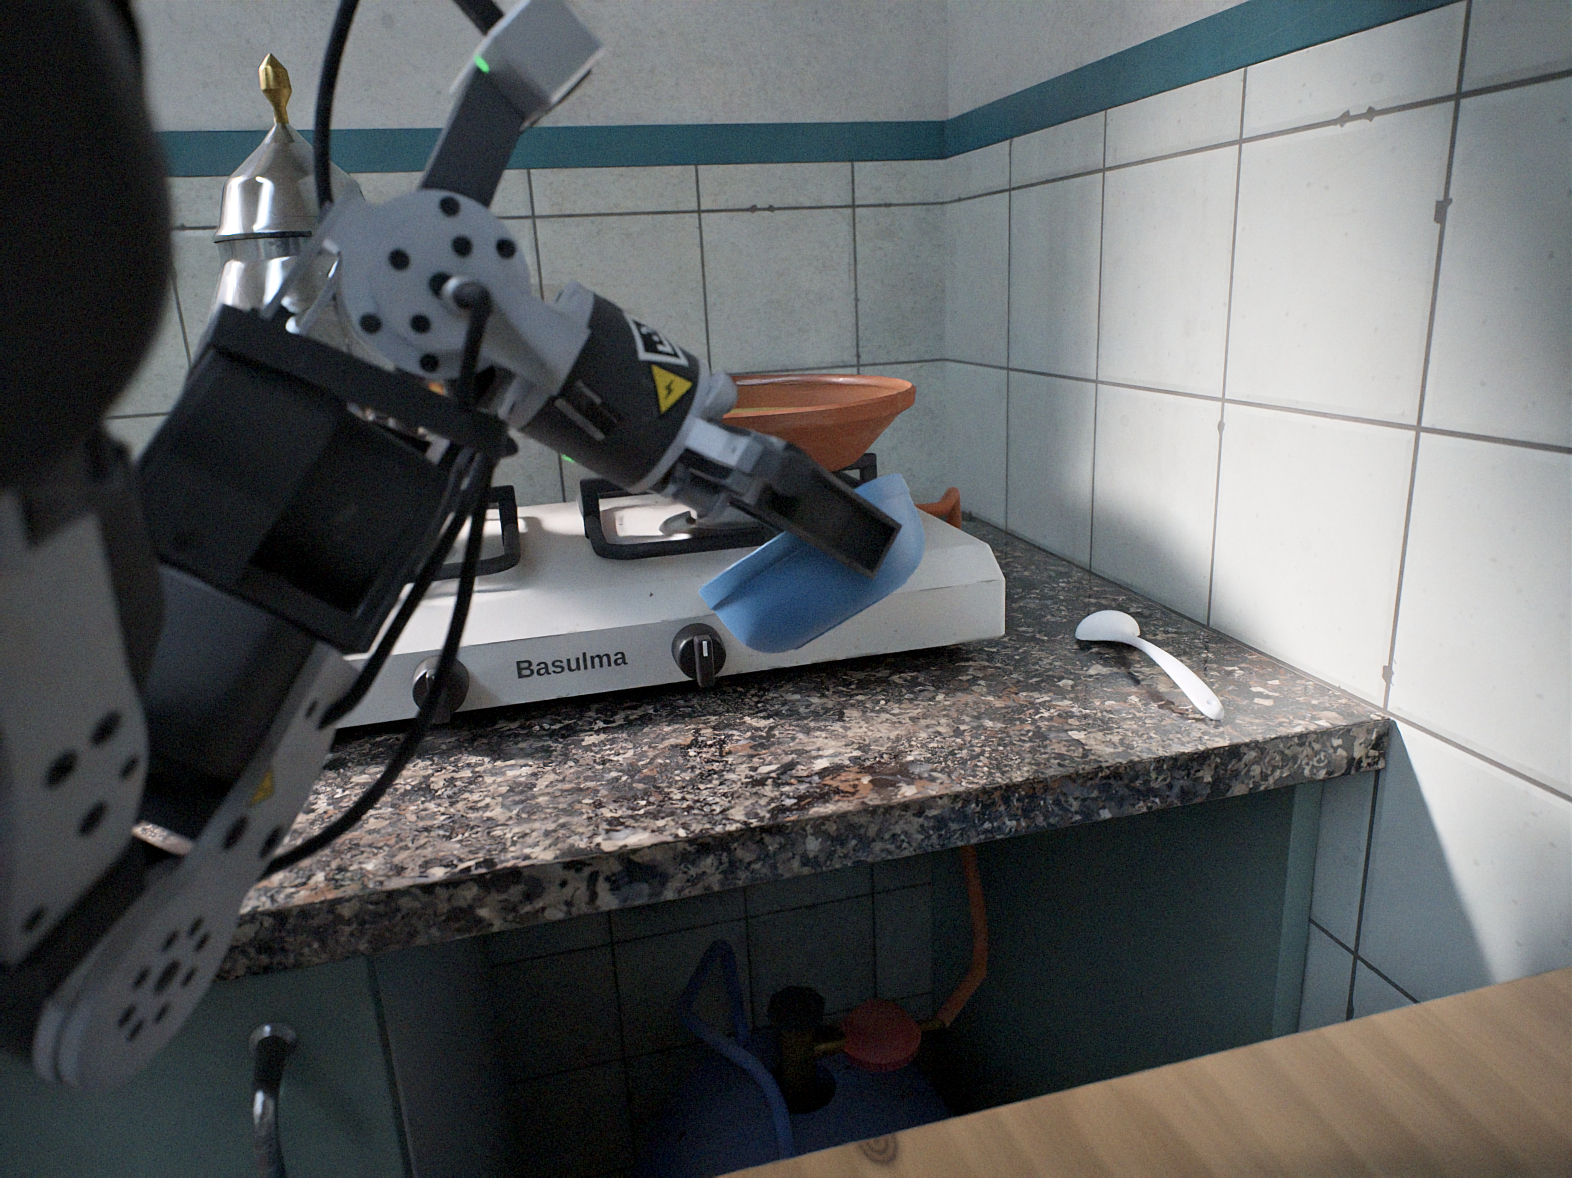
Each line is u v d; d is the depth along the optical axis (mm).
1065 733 551
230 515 285
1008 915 1019
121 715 221
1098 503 814
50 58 115
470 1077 822
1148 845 759
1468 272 480
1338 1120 347
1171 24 674
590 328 351
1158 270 705
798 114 979
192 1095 480
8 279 128
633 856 461
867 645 641
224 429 282
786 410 618
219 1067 480
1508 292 462
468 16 327
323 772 548
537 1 304
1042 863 933
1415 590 529
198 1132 486
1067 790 511
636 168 949
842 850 487
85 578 194
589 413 356
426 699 327
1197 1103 357
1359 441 553
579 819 486
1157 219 700
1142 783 521
